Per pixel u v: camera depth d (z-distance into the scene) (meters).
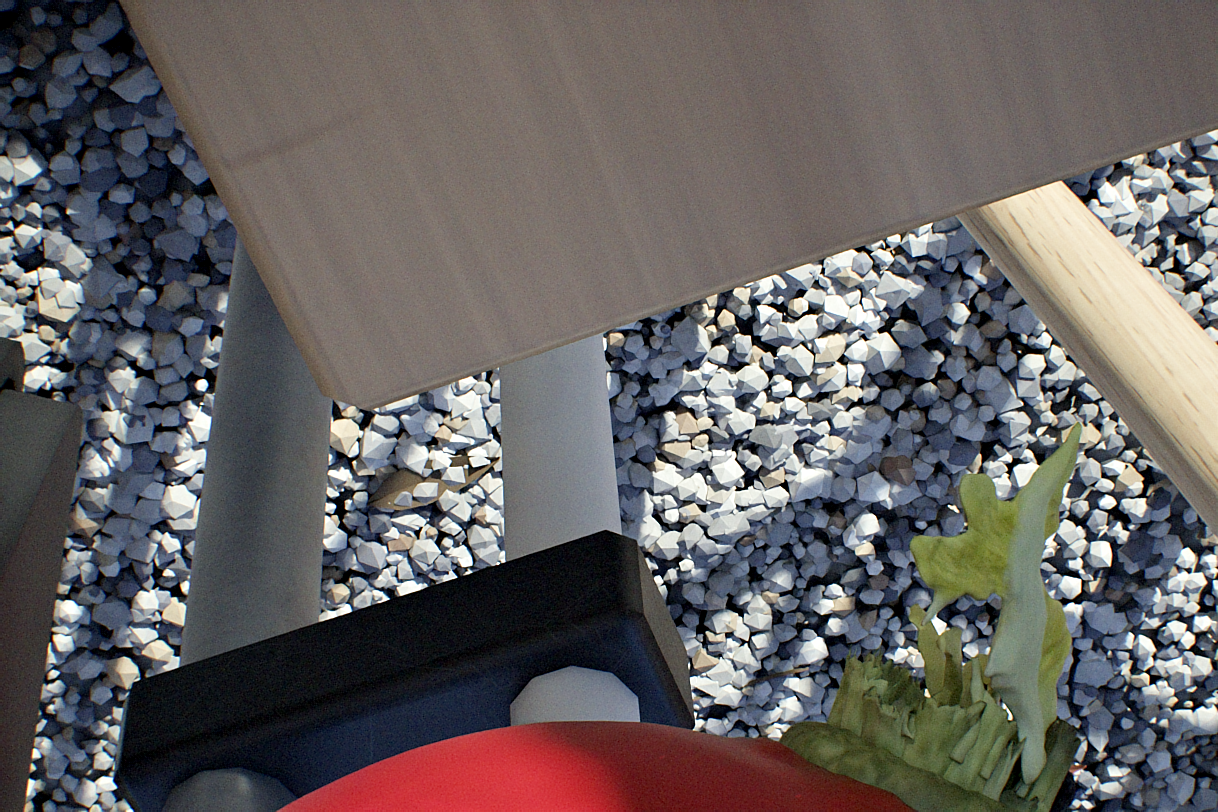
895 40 0.193
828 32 0.192
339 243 0.200
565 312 0.205
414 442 1.060
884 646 1.159
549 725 0.077
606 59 0.192
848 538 1.105
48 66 0.960
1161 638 1.163
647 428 1.076
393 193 0.198
